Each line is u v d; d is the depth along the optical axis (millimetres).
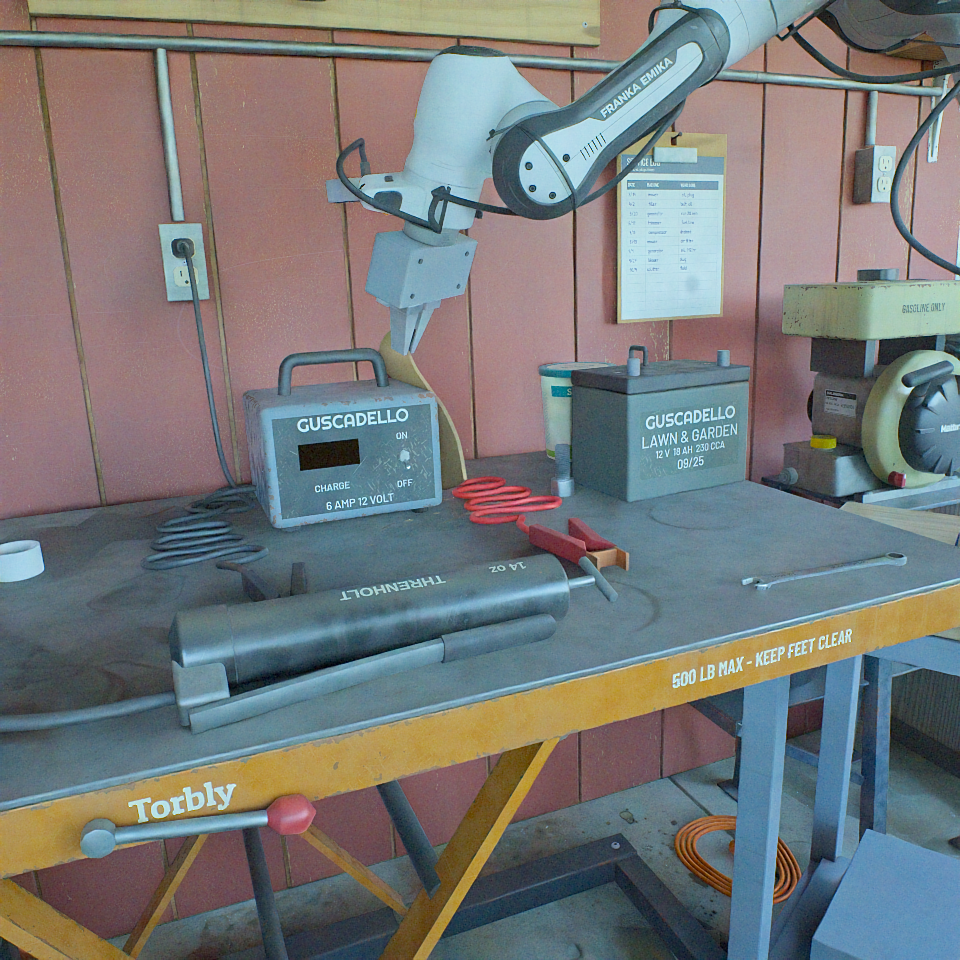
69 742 516
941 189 1691
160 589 780
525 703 574
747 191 1514
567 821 1637
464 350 1377
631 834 1589
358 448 936
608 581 752
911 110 1616
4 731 500
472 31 1247
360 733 530
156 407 1216
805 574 735
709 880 1445
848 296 1238
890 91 1567
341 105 1217
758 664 650
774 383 1637
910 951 976
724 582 737
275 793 517
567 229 1397
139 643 661
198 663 545
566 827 1619
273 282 1238
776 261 1573
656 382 980
